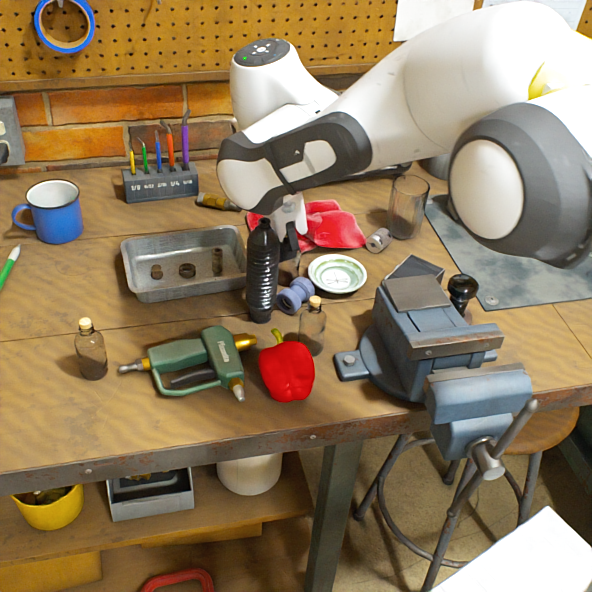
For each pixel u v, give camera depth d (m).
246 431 0.940
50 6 1.158
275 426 0.949
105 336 1.057
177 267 1.179
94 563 1.395
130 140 1.380
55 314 1.087
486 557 0.867
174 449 0.917
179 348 1.008
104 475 0.922
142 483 1.269
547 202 0.439
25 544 1.177
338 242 1.221
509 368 0.864
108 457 0.901
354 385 1.009
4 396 0.964
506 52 0.509
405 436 1.566
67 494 1.149
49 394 0.970
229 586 1.447
